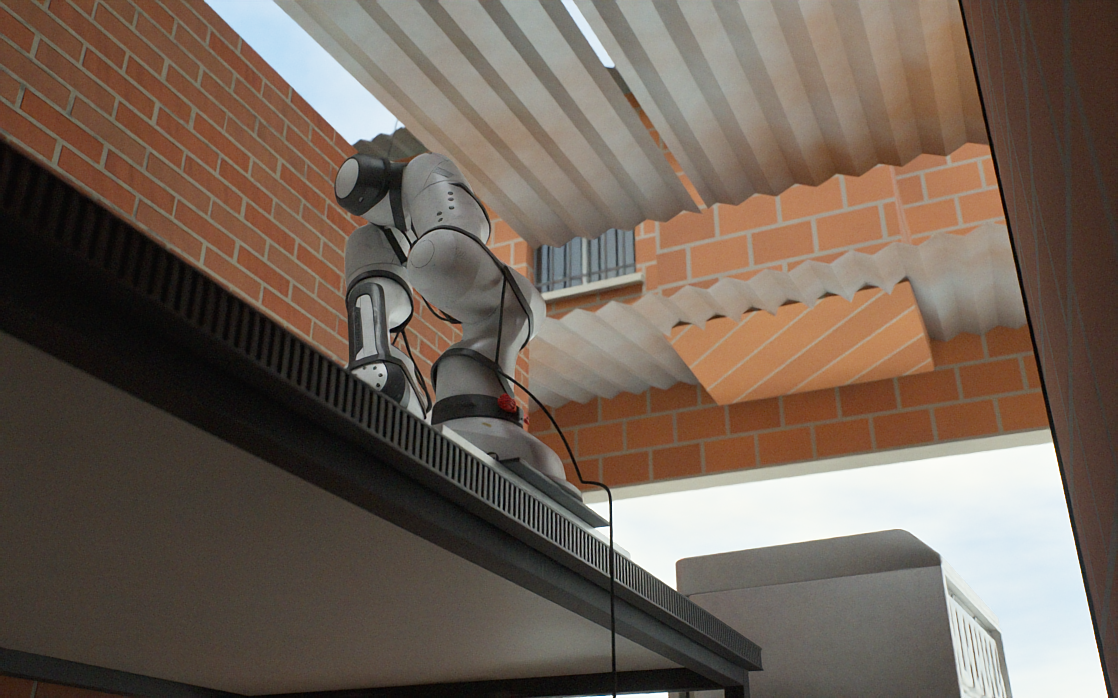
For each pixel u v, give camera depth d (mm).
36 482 1082
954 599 2296
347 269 1738
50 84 2485
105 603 1607
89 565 1394
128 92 2721
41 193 623
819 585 2225
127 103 2711
